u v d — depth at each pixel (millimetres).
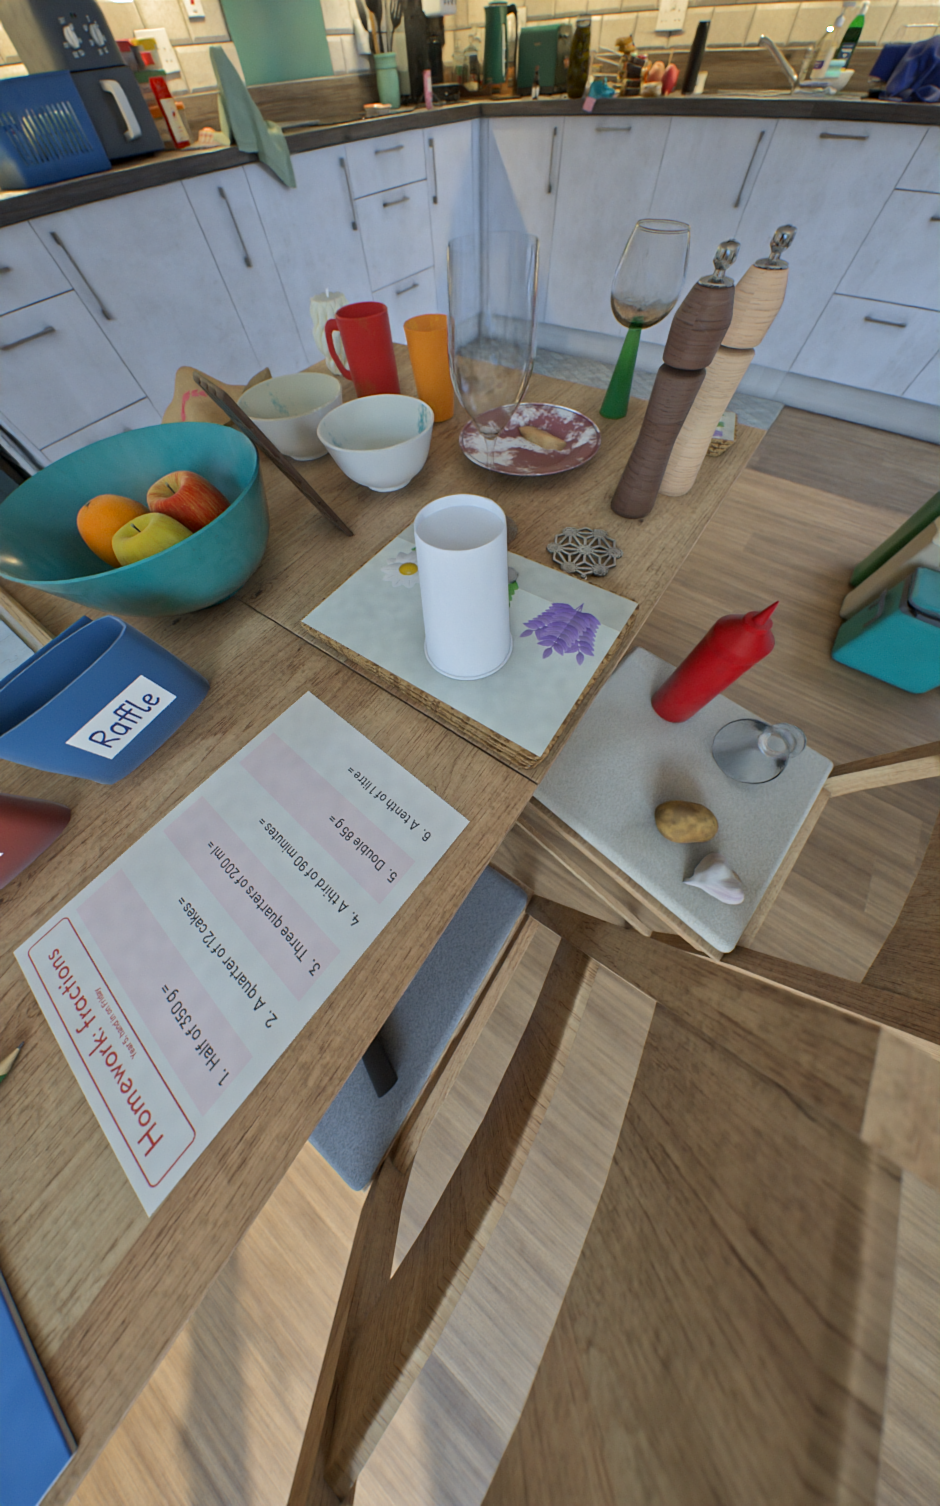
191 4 1177
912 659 1048
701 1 1410
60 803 276
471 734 281
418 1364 202
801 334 1700
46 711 214
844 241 1438
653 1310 113
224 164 1163
